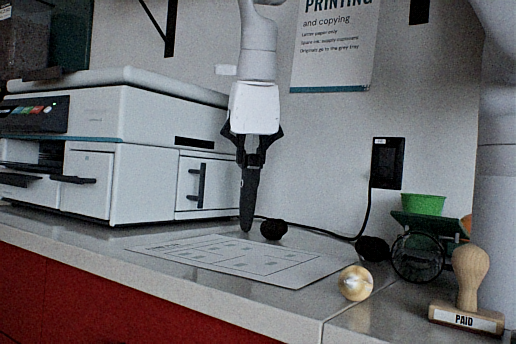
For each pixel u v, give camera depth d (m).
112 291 0.558
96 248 0.587
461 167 0.836
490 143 0.407
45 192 0.860
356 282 0.412
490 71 0.453
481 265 0.366
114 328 0.552
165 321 0.497
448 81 0.858
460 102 0.843
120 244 0.626
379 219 0.928
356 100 0.972
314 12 1.046
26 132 0.924
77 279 0.606
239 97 0.788
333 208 0.993
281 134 0.849
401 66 0.915
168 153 0.826
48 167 0.895
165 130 0.816
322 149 1.017
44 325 0.652
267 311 0.397
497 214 0.395
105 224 0.750
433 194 0.865
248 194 0.821
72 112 0.821
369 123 0.951
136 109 0.756
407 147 0.900
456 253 0.379
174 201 0.848
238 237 0.771
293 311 0.387
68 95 0.829
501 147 0.396
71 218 0.843
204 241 0.702
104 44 1.561
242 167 0.831
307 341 0.371
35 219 0.795
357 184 0.961
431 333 0.358
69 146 0.827
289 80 1.081
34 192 0.886
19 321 0.698
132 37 1.466
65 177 0.741
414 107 0.895
